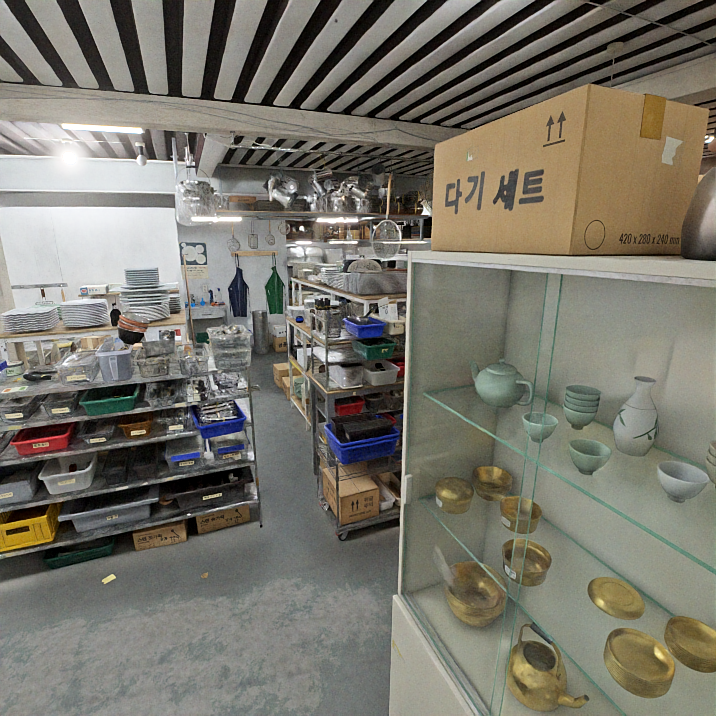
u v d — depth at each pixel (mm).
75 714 1595
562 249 637
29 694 1663
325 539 2614
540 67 2181
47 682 1716
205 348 7243
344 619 2045
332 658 1845
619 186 625
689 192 683
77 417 2139
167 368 2386
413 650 1221
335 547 2544
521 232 715
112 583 2257
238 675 1767
